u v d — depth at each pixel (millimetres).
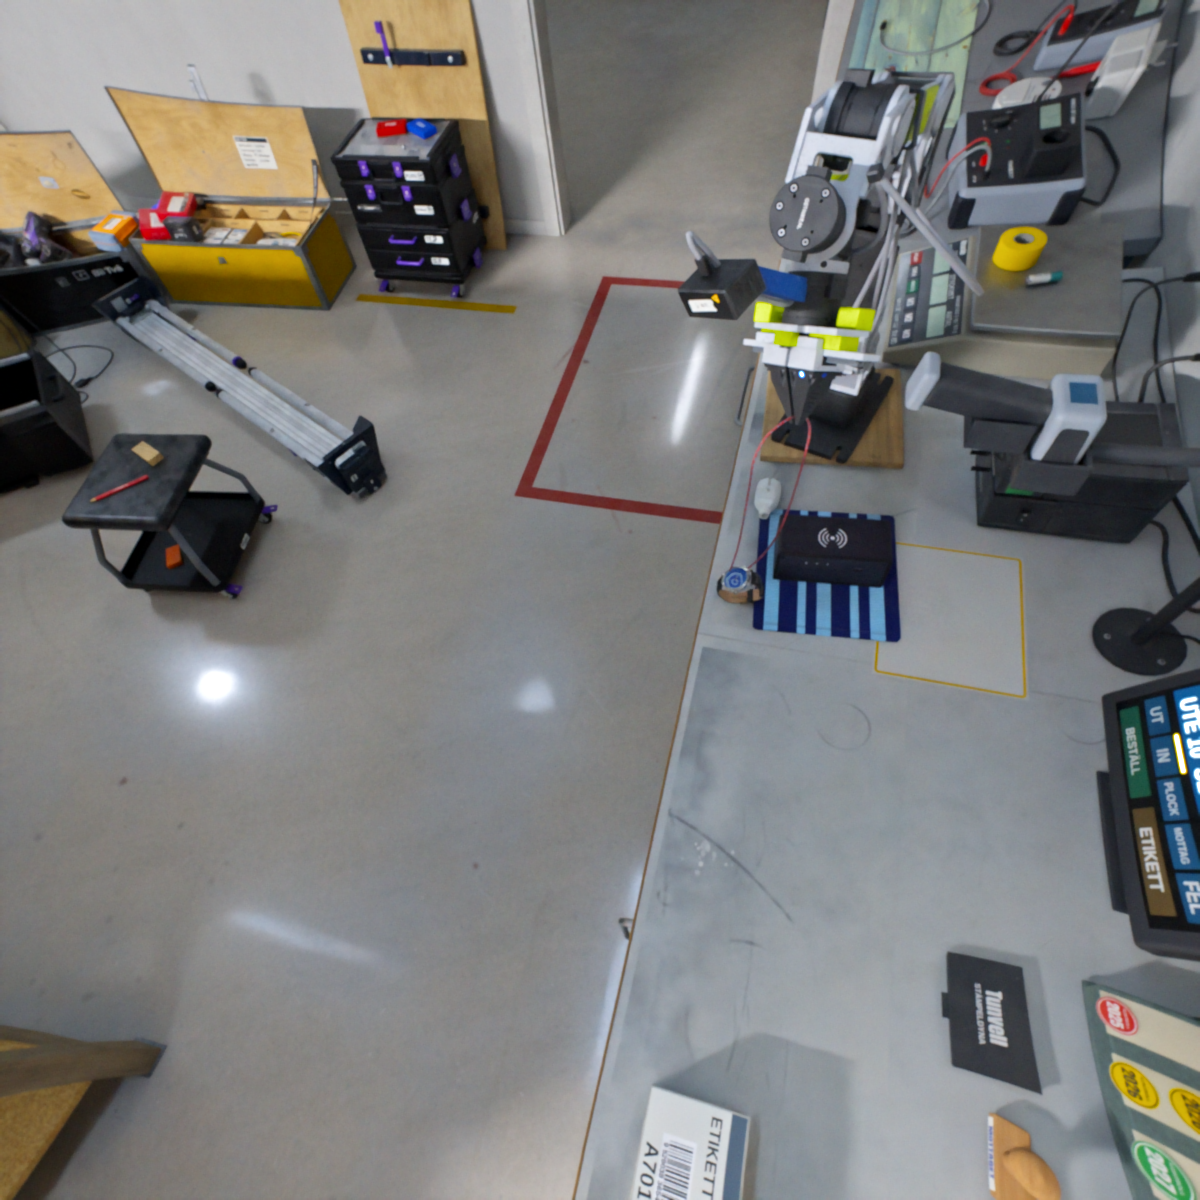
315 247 2935
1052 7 1794
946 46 1797
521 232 3219
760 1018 778
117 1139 1585
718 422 2494
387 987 1668
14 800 2026
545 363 2755
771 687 977
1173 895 689
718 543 1114
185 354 2911
